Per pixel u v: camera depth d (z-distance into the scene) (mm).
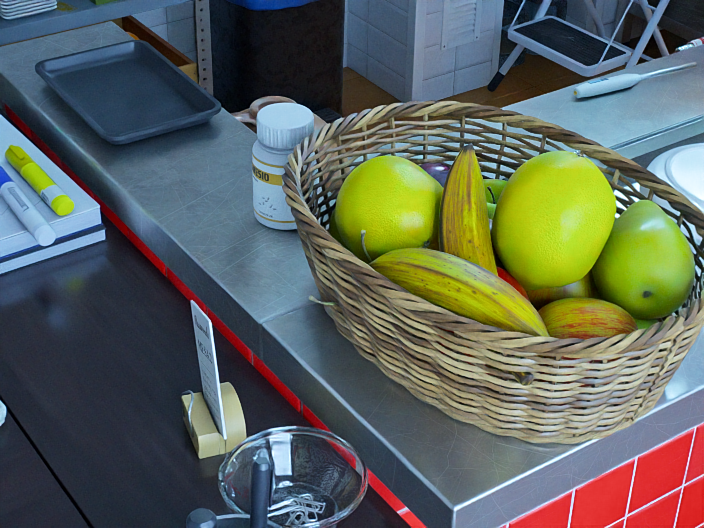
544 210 880
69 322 1097
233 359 1059
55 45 1424
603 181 893
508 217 897
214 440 952
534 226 884
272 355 1009
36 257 1167
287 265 1075
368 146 3644
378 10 3826
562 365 826
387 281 867
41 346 1069
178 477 944
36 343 1072
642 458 1175
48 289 1136
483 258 890
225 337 1084
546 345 813
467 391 880
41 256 1170
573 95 2026
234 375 1042
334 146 1511
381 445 902
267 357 1018
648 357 842
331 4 3410
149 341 1077
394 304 871
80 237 1183
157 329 1091
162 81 1350
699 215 939
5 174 1201
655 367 864
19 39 2838
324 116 3506
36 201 1193
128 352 1064
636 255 895
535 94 3931
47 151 1340
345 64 4057
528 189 888
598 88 2013
